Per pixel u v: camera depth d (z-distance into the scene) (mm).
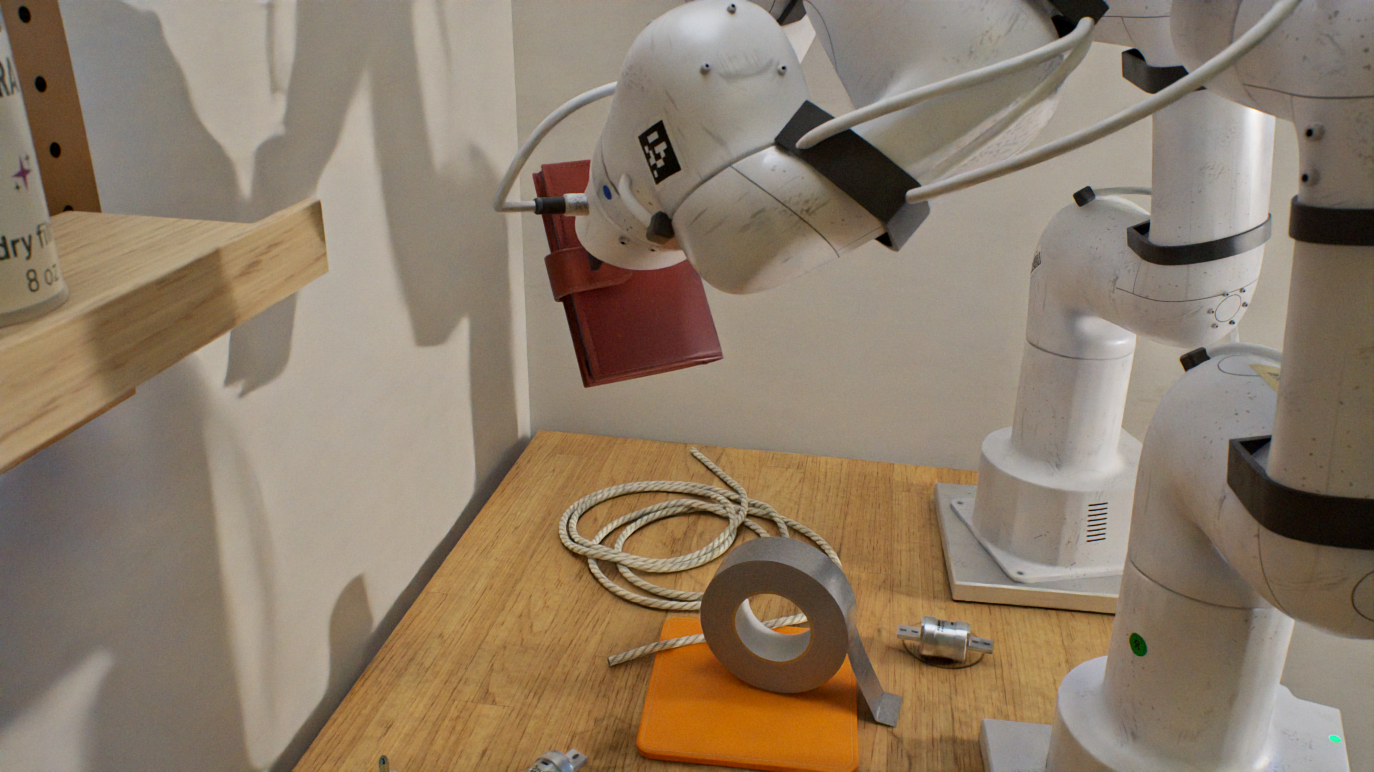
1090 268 812
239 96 627
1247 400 518
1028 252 1043
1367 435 415
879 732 755
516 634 849
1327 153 391
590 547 944
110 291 340
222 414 636
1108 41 750
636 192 514
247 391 659
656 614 875
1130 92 978
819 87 1022
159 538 590
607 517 1013
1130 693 601
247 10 629
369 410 819
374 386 823
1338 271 399
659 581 918
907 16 443
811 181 450
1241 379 535
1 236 339
